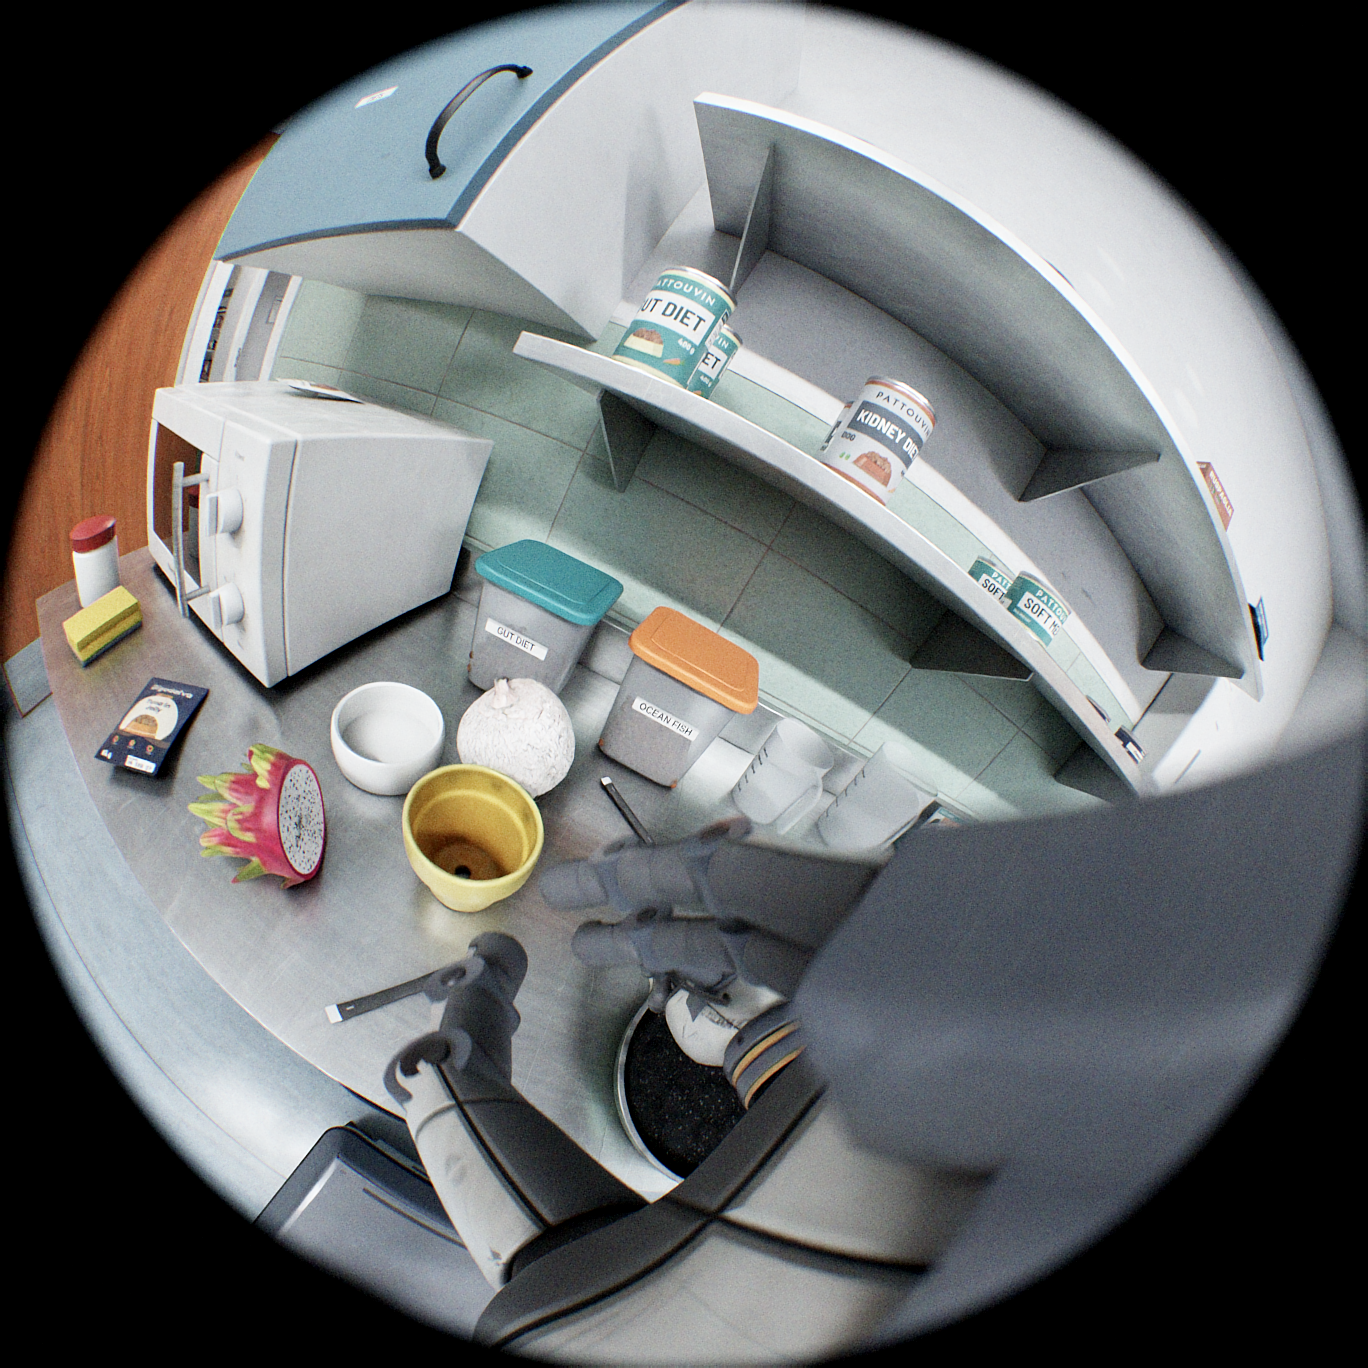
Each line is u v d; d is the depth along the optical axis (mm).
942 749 661
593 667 645
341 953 183
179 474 138
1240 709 468
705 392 372
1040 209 176
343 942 190
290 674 307
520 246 201
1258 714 447
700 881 83
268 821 162
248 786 163
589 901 102
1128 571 446
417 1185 235
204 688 229
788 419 465
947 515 487
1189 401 245
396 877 257
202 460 167
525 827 291
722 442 295
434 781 260
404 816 219
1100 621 500
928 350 381
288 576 255
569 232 228
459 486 462
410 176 93
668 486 528
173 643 221
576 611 406
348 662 389
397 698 371
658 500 539
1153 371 257
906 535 279
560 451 517
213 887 141
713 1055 142
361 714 344
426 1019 185
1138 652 503
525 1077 185
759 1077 112
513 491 550
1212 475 209
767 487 513
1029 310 193
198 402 147
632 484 532
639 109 116
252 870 152
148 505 190
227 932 128
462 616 583
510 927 280
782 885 60
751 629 609
